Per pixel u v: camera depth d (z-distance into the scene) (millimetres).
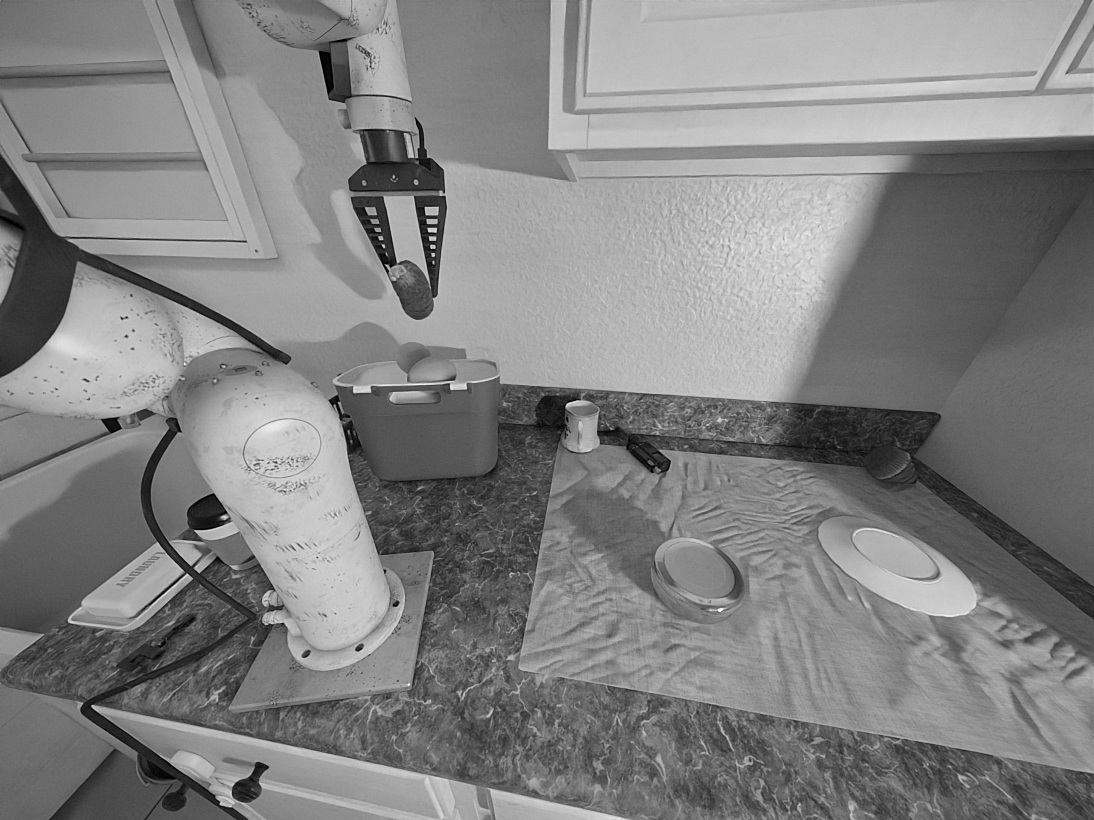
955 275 589
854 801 298
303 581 320
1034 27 251
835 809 293
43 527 777
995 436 604
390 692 363
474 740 330
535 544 530
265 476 255
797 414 729
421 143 496
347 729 337
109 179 711
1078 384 510
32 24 602
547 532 550
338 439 295
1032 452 554
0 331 157
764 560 507
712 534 548
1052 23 250
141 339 200
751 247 611
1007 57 260
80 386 186
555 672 379
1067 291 530
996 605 450
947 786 306
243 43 576
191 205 712
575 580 476
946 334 634
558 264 670
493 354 783
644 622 427
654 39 281
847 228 579
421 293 476
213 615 433
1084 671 385
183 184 694
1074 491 505
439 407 548
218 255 728
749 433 766
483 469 641
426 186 443
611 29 282
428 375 529
